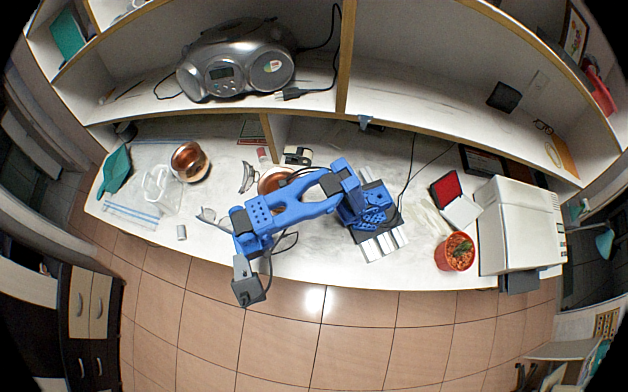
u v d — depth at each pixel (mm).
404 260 515
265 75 398
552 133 444
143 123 774
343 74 334
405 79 482
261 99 446
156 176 535
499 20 145
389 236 544
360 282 497
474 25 323
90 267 813
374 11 395
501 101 426
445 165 636
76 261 711
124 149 644
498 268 393
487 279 469
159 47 506
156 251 1241
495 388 675
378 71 494
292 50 407
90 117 523
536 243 365
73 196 1455
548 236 368
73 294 567
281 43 374
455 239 464
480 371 797
